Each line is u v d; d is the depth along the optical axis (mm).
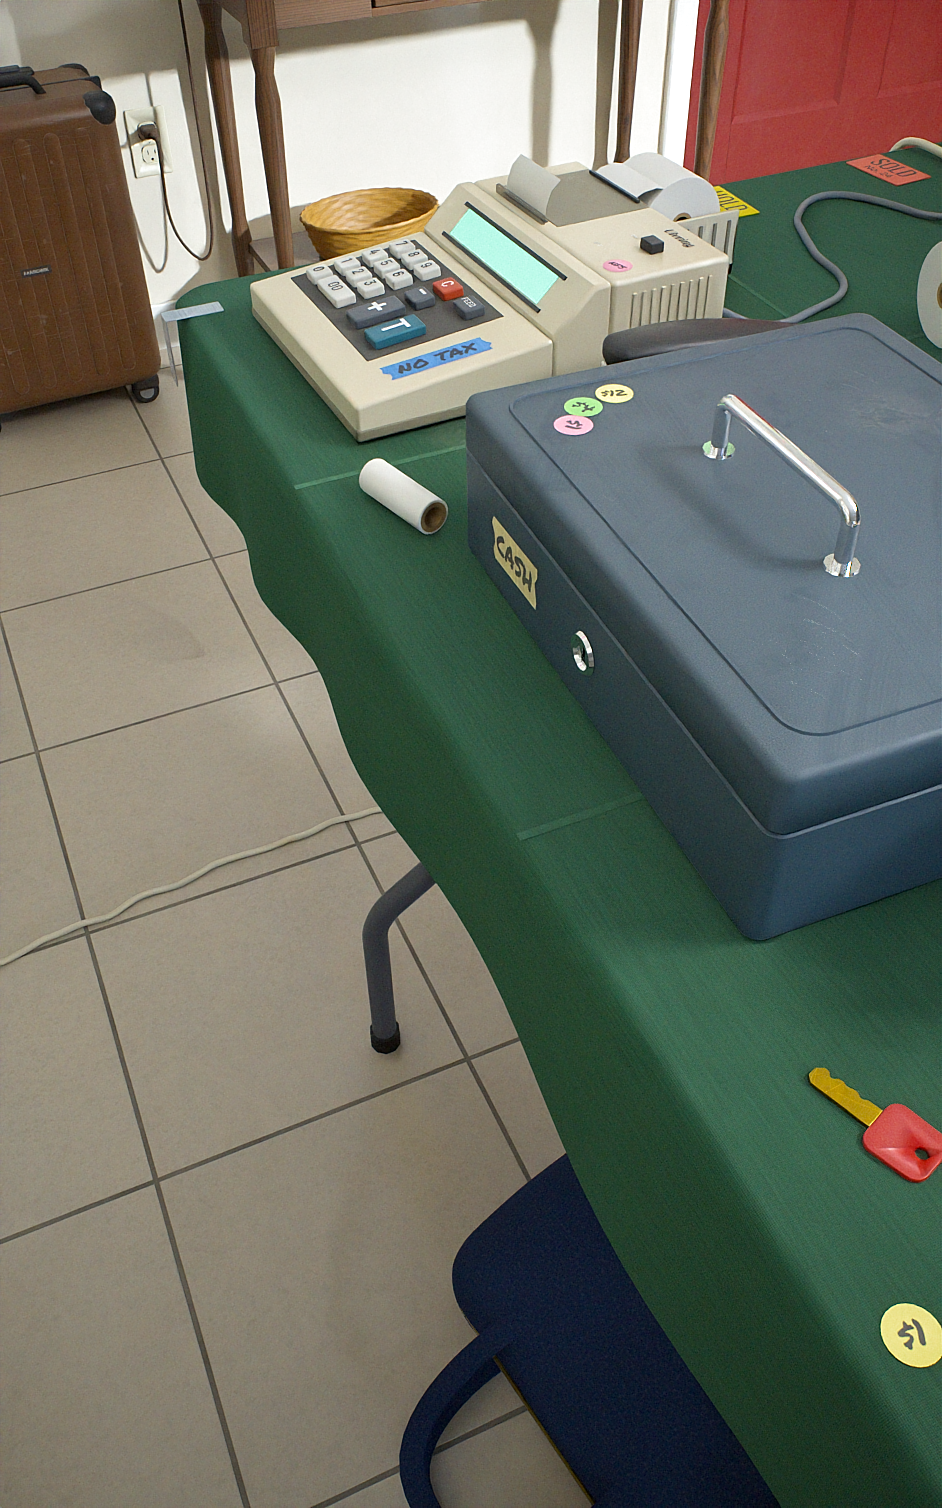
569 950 512
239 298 938
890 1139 434
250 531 869
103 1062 1328
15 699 1753
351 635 697
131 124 2243
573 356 805
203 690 1759
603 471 582
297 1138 1260
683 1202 464
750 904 484
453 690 612
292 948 1431
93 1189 1225
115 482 2159
